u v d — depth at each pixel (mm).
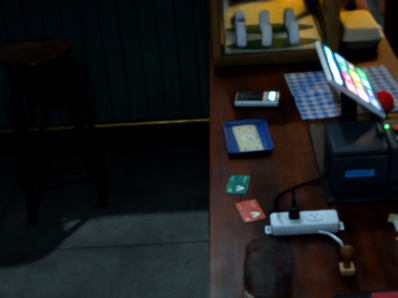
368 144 1697
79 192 3542
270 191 1785
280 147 1970
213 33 2398
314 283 1481
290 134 2030
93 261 3066
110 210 3392
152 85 3736
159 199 3450
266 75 2386
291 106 2180
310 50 2549
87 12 3531
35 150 3923
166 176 3627
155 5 3519
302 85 2301
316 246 1586
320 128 2039
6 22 3548
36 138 3885
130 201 3448
